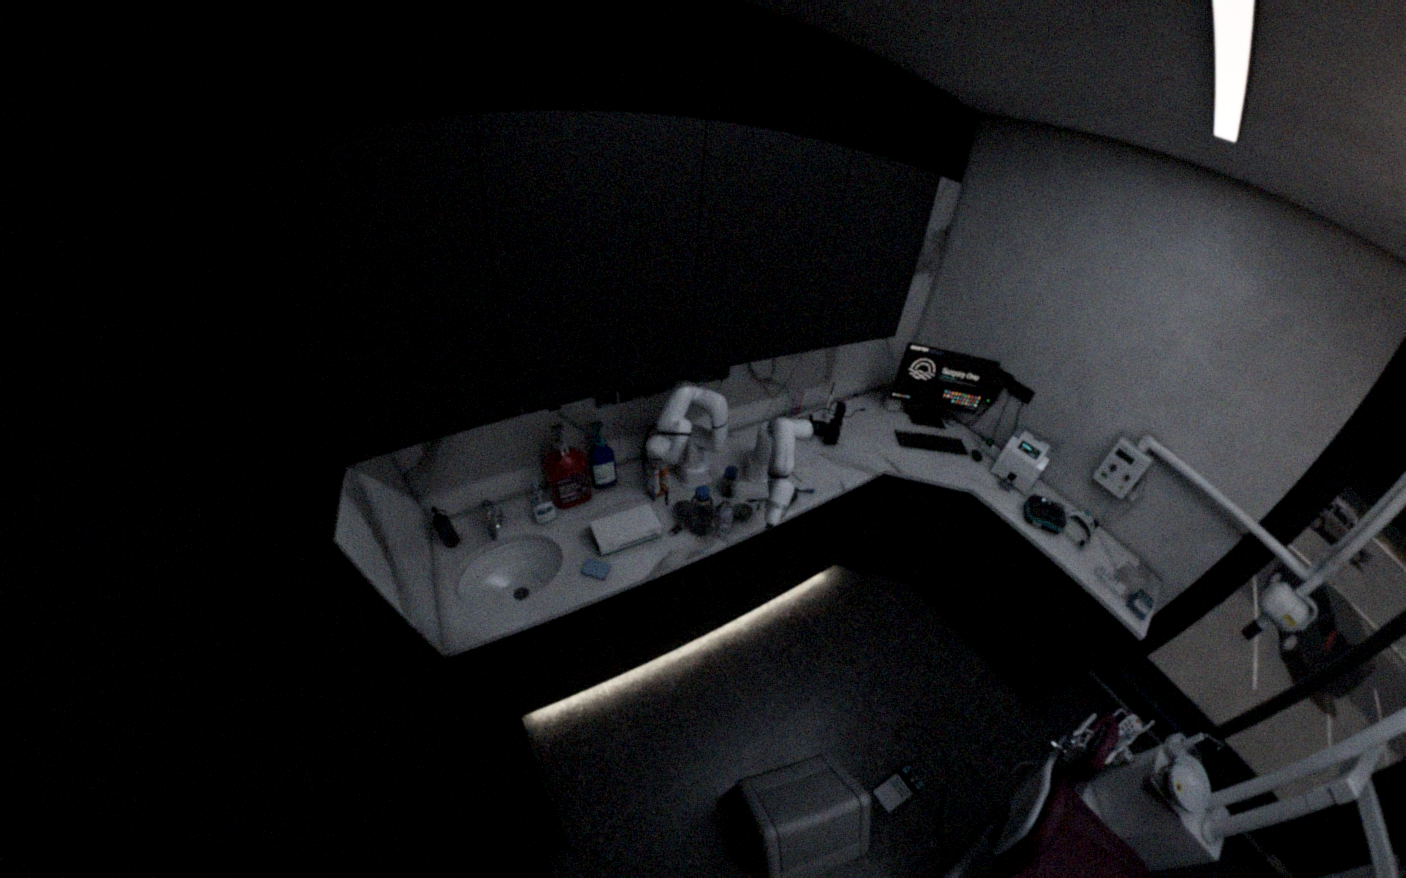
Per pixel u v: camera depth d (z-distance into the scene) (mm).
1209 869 825
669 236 952
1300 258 654
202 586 269
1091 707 1774
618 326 1036
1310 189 461
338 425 744
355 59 514
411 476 1261
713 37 906
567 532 1478
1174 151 886
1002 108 1356
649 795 1479
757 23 923
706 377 1762
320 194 482
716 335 1230
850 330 1558
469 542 1377
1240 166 659
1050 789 800
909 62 1145
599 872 1185
